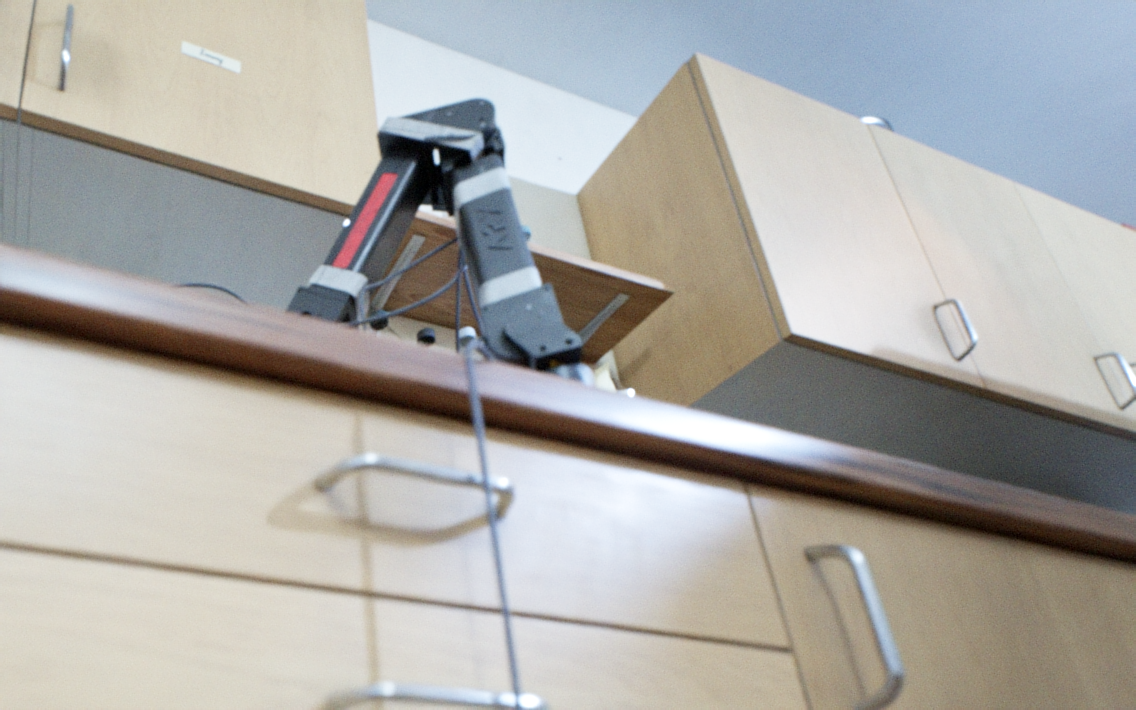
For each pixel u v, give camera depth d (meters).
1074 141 1.956
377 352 0.454
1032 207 1.642
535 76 1.813
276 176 0.937
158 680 0.361
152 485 0.398
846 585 0.543
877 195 1.431
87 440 0.395
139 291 0.415
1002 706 0.548
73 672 0.350
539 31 1.719
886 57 1.766
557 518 0.479
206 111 0.940
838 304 1.242
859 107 1.877
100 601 0.366
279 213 0.973
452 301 1.350
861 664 0.517
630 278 1.299
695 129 1.390
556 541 0.472
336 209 0.969
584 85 1.832
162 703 0.357
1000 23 1.696
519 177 1.659
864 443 1.447
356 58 1.077
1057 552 0.644
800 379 1.272
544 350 0.596
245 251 1.030
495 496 0.469
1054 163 2.014
